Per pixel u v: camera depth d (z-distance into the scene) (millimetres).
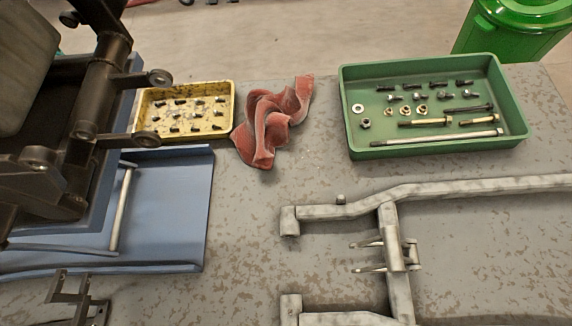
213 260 523
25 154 162
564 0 916
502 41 964
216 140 630
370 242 431
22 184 192
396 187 517
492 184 501
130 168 582
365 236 521
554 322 447
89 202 281
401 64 630
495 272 480
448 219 523
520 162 558
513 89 631
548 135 578
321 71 1409
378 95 646
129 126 663
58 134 309
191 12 1667
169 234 543
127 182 569
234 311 485
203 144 580
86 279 441
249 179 585
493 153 571
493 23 933
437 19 1505
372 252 509
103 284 517
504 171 553
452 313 459
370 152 551
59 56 361
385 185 559
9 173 178
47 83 336
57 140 306
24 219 269
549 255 485
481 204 530
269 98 605
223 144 624
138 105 648
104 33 322
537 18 907
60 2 1797
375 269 414
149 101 683
